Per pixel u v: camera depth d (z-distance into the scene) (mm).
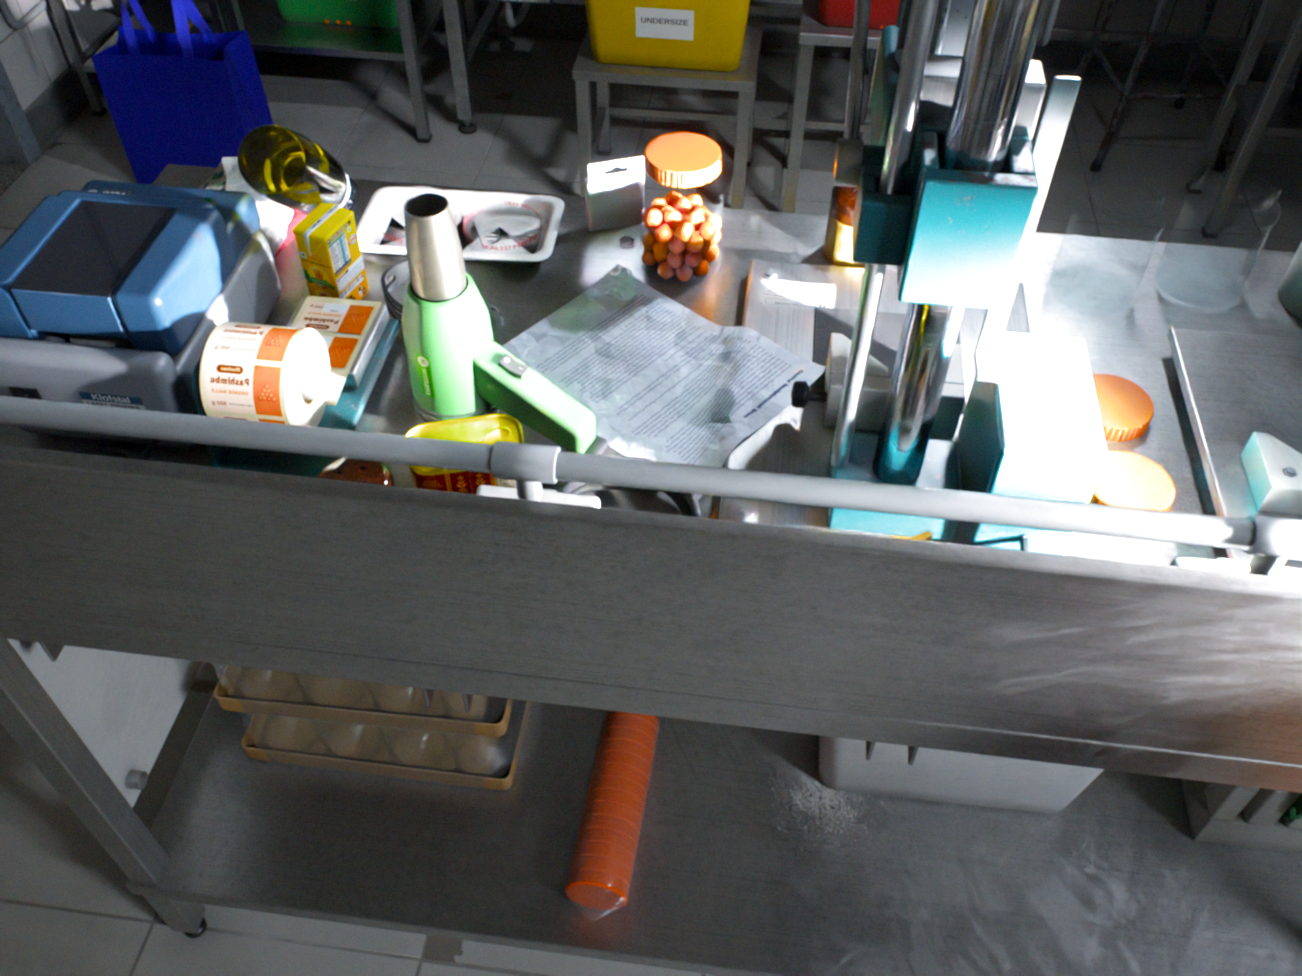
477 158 2999
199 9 3160
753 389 1095
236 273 1105
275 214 1289
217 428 773
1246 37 2742
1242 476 1009
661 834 1494
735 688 871
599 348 1170
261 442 771
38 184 2907
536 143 3051
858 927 1411
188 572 854
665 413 1104
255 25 2976
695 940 1400
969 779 1454
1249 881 1453
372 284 1244
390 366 1151
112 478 780
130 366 982
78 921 1613
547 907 1427
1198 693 795
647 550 759
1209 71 3281
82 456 785
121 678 1382
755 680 859
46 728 1173
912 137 784
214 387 961
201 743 1584
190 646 935
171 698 1512
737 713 898
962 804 1525
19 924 1610
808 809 1519
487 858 1471
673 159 1158
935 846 1484
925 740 890
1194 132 3101
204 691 1874
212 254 1048
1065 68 3330
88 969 1568
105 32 3245
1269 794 1388
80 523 825
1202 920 1419
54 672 1244
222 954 1582
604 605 813
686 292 1236
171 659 1501
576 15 3412
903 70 704
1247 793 1388
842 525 968
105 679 1347
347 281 1188
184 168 1403
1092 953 1391
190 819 1507
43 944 1591
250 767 1559
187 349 1027
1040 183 807
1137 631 753
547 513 751
